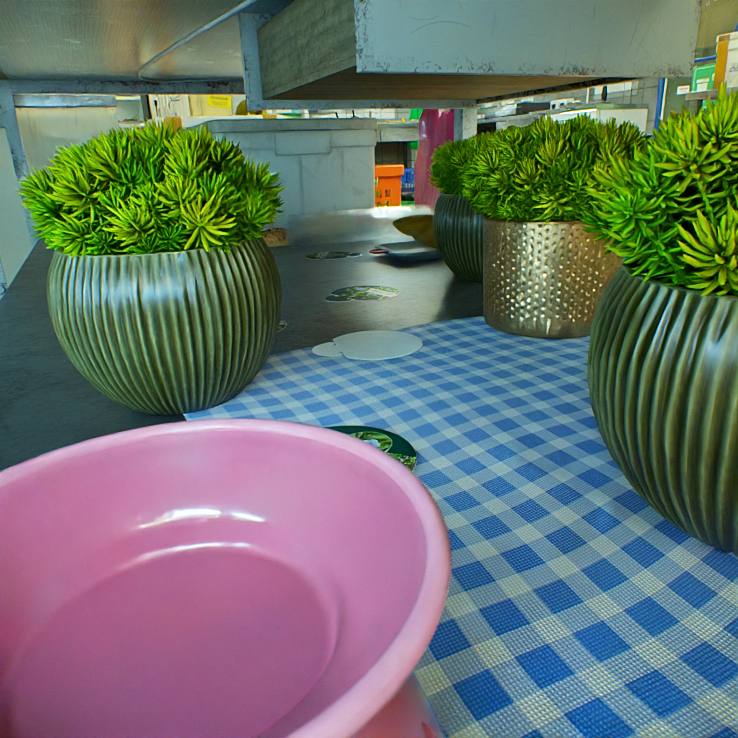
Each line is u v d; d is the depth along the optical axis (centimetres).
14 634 9.0
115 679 8.5
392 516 9.3
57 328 36.4
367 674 6.0
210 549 11.2
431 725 9.9
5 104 143.3
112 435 11.5
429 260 93.3
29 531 10.0
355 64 58.6
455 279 78.7
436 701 18.2
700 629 20.6
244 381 40.0
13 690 8.4
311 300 70.3
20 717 7.9
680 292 20.9
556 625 21.0
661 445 21.8
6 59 115.8
